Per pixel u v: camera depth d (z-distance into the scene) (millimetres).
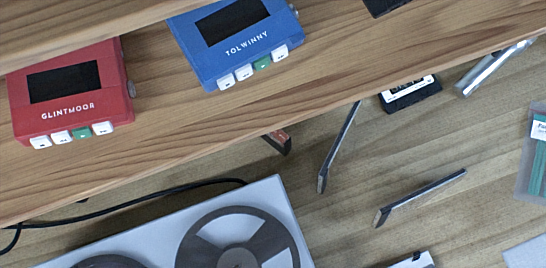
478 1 860
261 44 811
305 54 845
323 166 1169
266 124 824
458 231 1261
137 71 842
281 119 825
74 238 1266
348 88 834
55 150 819
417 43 847
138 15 504
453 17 855
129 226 1270
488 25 852
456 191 1280
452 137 1305
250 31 815
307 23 856
